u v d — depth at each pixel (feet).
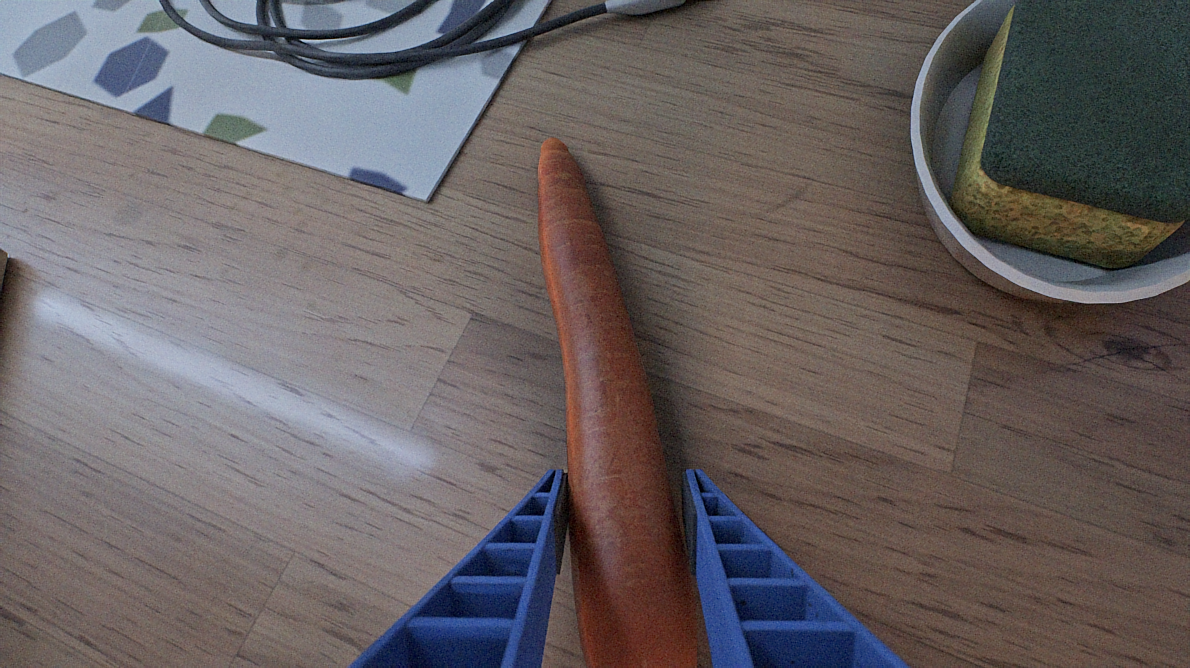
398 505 0.597
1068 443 0.565
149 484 0.628
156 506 0.618
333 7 0.890
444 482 0.602
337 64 0.842
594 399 0.543
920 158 0.615
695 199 0.710
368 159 0.768
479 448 0.613
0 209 0.799
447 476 0.604
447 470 0.606
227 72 0.854
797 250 0.671
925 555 0.538
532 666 0.356
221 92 0.839
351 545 0.585
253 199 0.768
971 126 0.659
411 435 0.624
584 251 0.616
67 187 0.804
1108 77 0.576
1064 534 0.535
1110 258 0.589
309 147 0.784
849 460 0.576
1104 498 0.544
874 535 0.548
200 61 0.868
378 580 0.570
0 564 0.608
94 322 0.714
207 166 0.798
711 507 0.493
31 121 0.861
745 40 0.804
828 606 0.346
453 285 0.692
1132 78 0.573
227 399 0.659
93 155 0.824
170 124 0.827
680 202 0.710
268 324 0.693
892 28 0.790
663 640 0.450
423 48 0.821
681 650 0.455
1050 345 0.604
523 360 0.647
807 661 0.328
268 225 0.750
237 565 0.587
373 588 0.568
